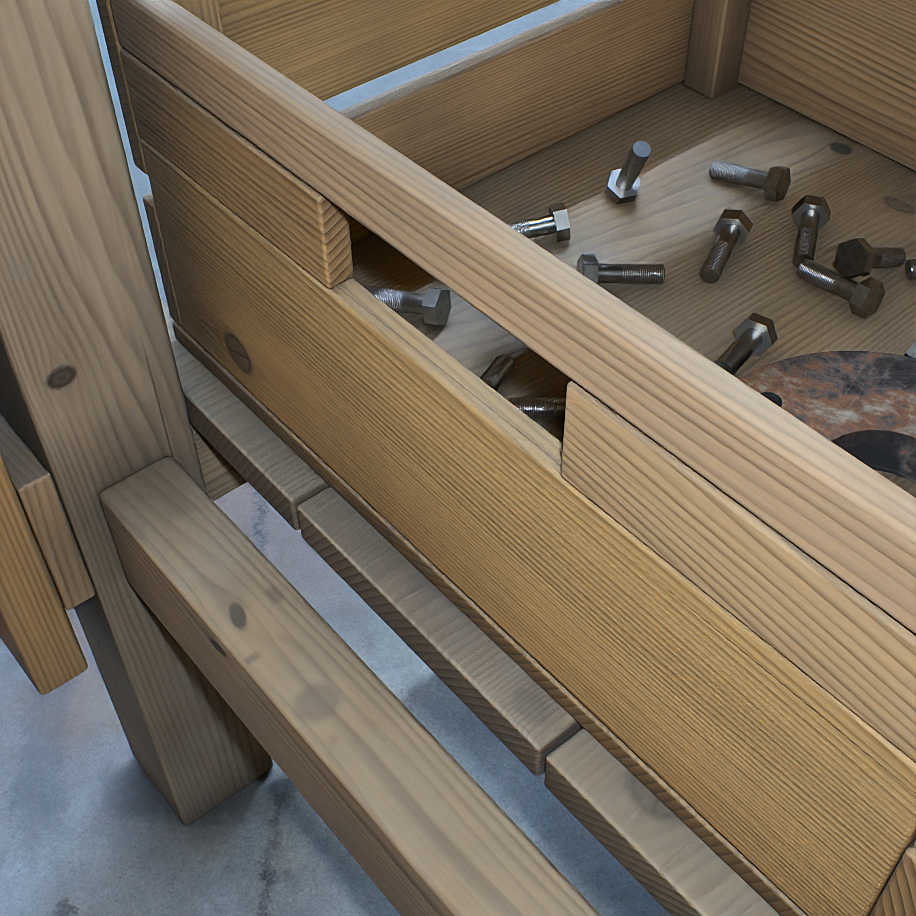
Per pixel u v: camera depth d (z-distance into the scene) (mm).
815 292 606
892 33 642
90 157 467
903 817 320
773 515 302
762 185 655
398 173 368
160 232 550
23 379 506
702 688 369
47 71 436
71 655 623
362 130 384
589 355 331
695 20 711
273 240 456
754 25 710
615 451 343
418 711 850
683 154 693
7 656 887
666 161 688
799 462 285
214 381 585
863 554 282
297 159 409
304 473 543
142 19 452
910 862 327
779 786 361
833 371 530
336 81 567
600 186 672
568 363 340
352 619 906
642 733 415
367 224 393
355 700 487
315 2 534
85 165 468
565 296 328
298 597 523
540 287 333
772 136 704
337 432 498
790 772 353
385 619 508
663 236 640
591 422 346
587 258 599
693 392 303
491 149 664
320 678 494
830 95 692
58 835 790
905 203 657
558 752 445
